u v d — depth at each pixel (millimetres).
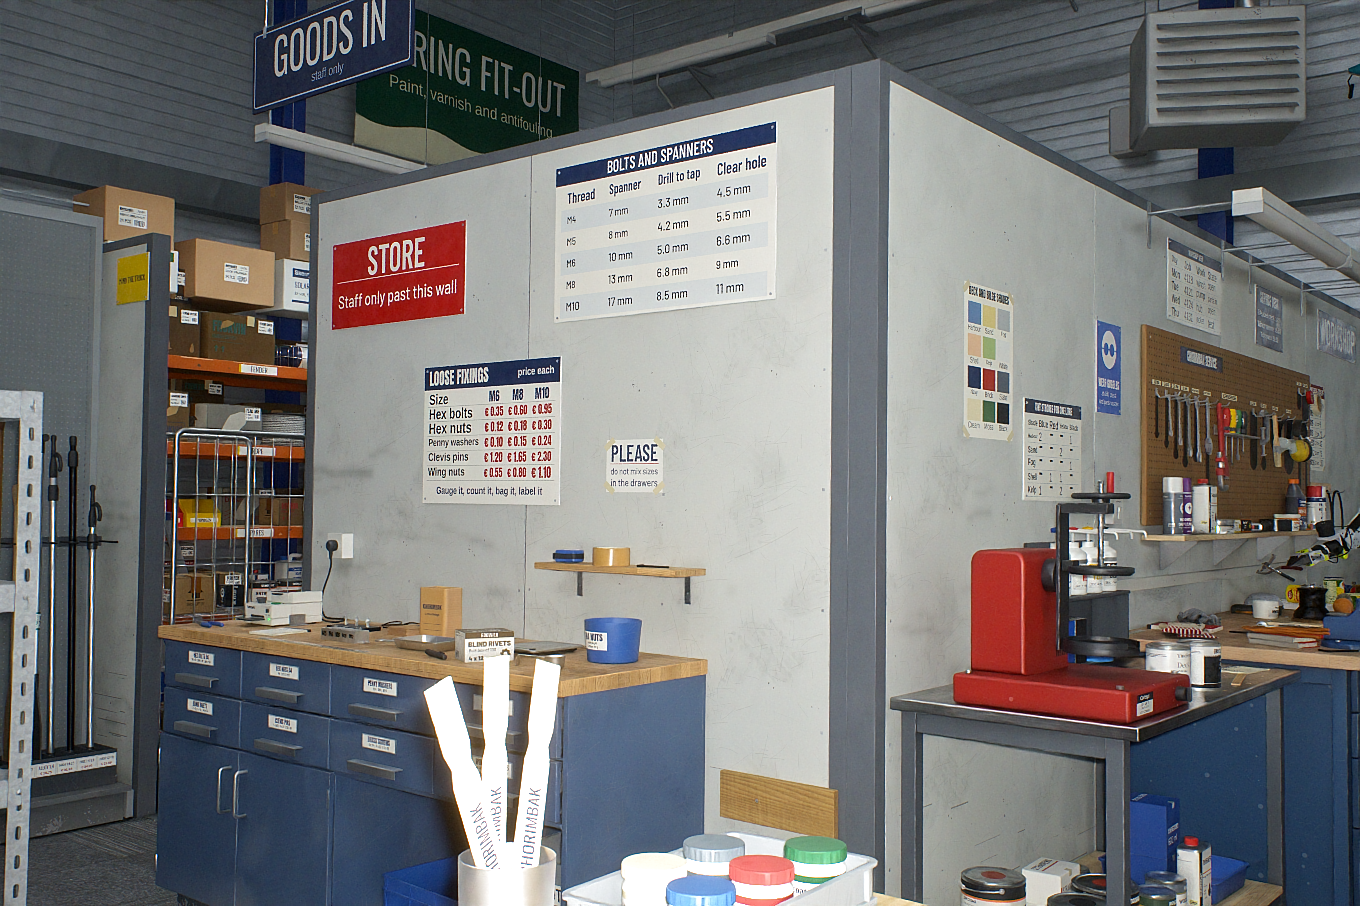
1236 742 3902
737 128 3379
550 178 3821
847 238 3149
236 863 3782
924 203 3275
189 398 7324
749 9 10099
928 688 3260
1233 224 7715
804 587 3196
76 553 5387
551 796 2966
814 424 3193
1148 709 2836
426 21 9338
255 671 3751
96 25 7523
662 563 3493
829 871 1289
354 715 3446
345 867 3541
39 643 5079
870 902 1311
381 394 4303
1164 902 3167
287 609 4109
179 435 5374
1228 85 6809
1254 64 6754
